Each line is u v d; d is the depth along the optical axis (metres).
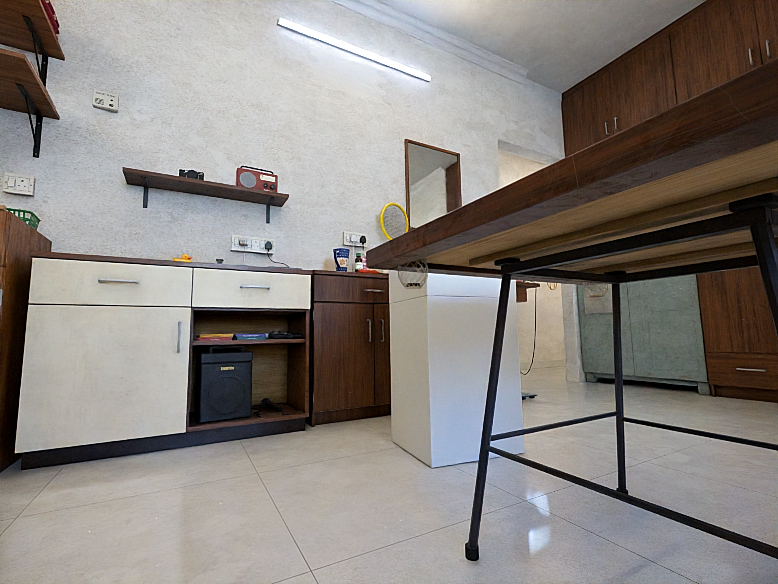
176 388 1.512
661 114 0.342
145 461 1.386
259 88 2.216
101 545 0.828
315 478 1.195
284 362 2.096
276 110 2.253
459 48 3.007
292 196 2.244
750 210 0.451
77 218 1.734
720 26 2.558
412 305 1.435
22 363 1.428
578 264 0.875
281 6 2.340
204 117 2.050
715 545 0.790
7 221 1.263
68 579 0.712
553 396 2.634
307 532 0.868
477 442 1.337
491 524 0.891
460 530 0.866
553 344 4.899
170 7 2.025
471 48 3.041
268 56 2.264
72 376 1.360
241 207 2.094
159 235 1.887
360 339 2.018
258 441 1.626
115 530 0.891
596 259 0.817
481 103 3.116
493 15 2.755
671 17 2.797
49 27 1.581
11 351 1.332
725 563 0.729
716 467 1.234
